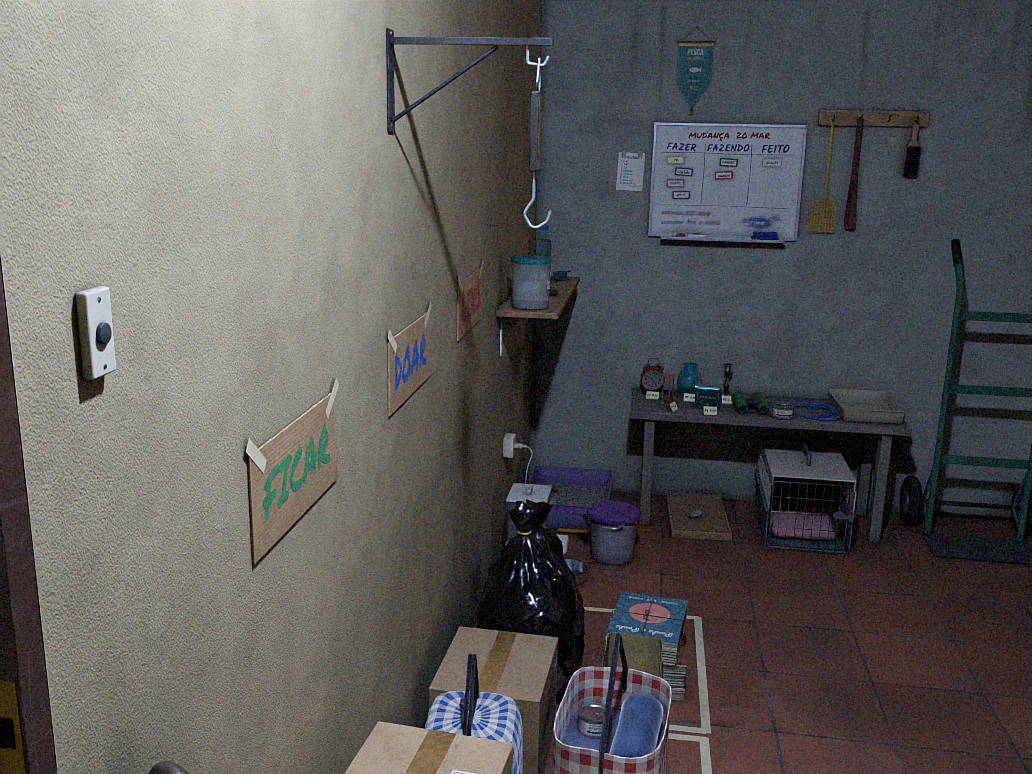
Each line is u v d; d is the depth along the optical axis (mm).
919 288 3864
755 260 3932
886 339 3931
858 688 2777
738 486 4175
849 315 3930
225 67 1135
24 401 807
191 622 1131
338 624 1685
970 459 3760
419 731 1659
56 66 824
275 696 1409
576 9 3801
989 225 3768
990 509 4036
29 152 795
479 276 2793
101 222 902
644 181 3922
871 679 2824
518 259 3125
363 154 1671
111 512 948
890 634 3083
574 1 3795
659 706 2143
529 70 3583
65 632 884
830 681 2809
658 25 3770
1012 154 3694
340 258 1582
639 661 2491
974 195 3749
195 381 1105
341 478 1654
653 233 3953
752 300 3973
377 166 1756
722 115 3816
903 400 3980
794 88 3752
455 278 2489
